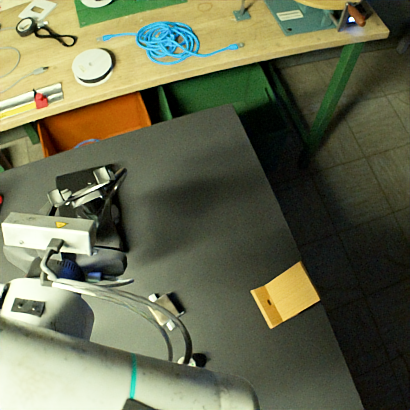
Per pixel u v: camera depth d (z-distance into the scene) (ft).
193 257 3.133
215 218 3.255
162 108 6.274
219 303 3.005
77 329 1.261
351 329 5.636
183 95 6.472
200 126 3.570
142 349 2.864
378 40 7.381
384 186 6.511
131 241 3.170
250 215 3.270
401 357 5.465
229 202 3.309
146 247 3.155
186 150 3.478
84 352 0.890
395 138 6.872
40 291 1.252
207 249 3.159
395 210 6.353
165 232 3.203
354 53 4.247
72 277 1.414
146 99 6.978
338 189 6.471
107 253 1.502
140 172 3.393
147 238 3.182
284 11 3.888
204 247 3.165
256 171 3.417
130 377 0.873
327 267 5.987
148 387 0.868
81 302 1.320
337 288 5.867
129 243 3.163
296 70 7.365
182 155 3.459
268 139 5.635
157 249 3.151
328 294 5.833
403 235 6.193
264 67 6.757
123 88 3.527
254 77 6.288
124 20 3.829
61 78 3.548
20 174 3.366
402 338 5.575
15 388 0.761
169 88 6.227
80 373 0.834
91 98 3.500
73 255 1.482
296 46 3.741
